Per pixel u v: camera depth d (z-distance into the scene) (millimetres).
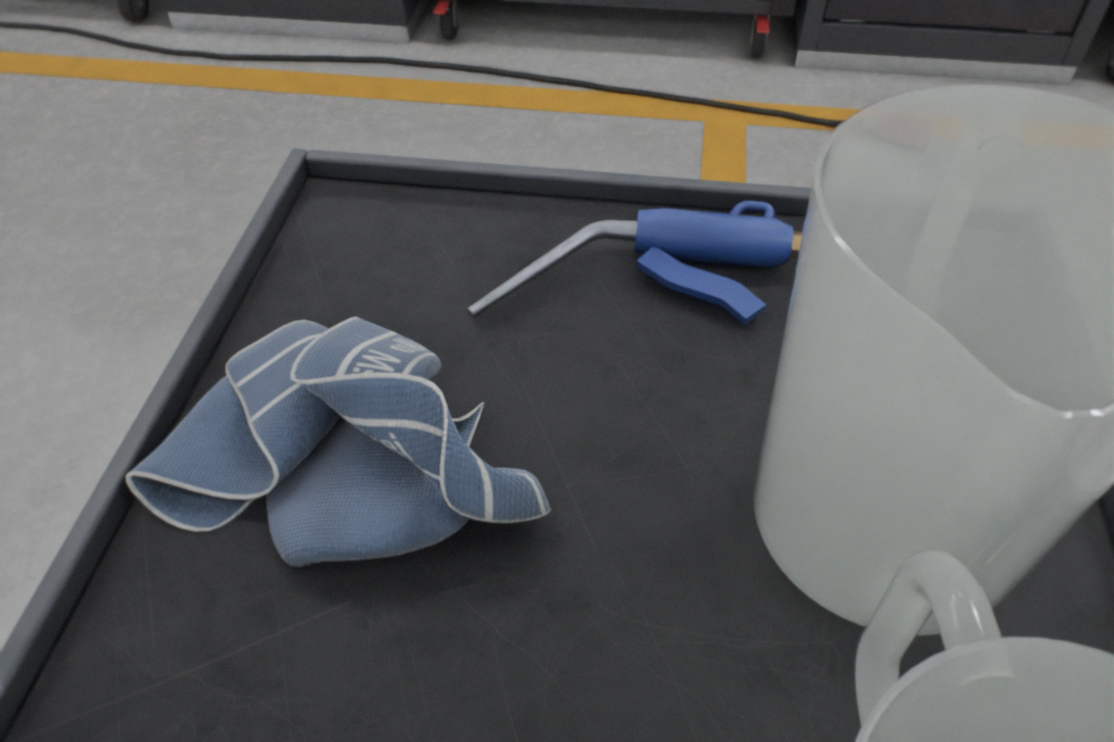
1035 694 243
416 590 405
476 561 414
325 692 374
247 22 2413
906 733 260
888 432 290
